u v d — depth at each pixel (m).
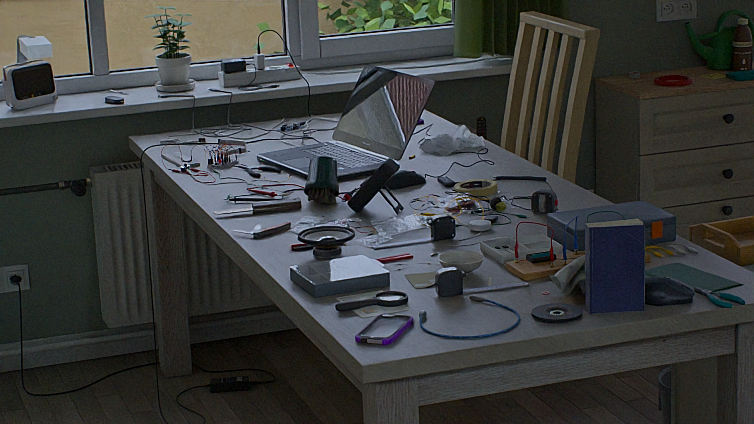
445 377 3.252
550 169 5.135
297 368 5.309
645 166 5.599
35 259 5.349
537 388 5.056
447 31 5.739
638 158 5.594
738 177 5.733
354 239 3.957
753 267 3.786
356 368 3.175
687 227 5.714
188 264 5.381
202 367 5.353
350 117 4.864
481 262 3.643
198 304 5.419
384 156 4.657
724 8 5.949
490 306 3.438
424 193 4.344
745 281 3.527
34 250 5.342
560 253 3.761
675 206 5.679
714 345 3.437
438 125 5.131
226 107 5.439
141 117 5.355
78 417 4.984
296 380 5.206
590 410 4.871
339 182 4.494
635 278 3.352
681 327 3.345
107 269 5.293
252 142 5.010
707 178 5.690
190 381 5.236
